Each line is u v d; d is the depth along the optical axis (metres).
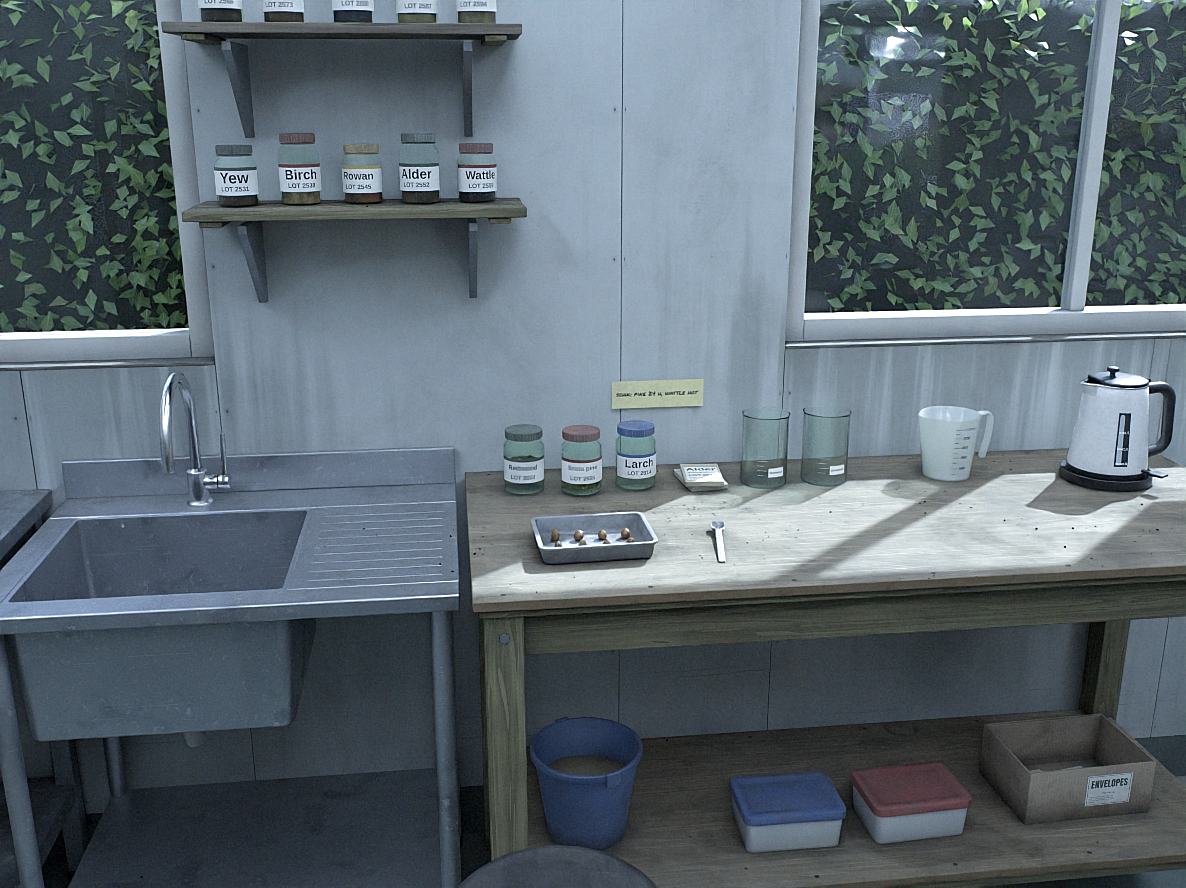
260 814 2.495
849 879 2.225
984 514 2.250
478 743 2.706
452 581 1.997
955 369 2.588
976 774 2.568
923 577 1.958
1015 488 2.398
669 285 2.452
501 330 2.434
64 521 2.276
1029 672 2.841
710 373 2.519
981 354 2.586
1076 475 2.411
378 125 2.287
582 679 2.692
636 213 2.400
